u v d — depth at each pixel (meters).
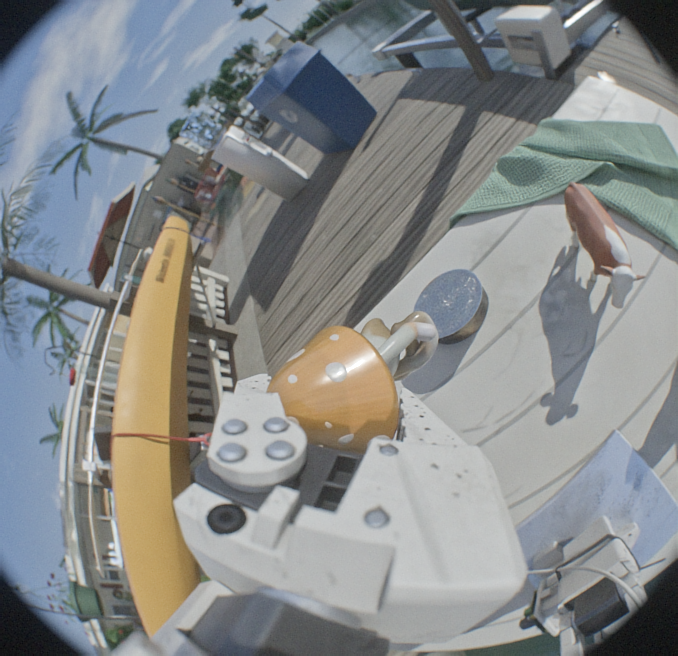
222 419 0.055
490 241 0.265
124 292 1.298
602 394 0.137
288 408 0.084
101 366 0.907
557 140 0.189
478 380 0.242
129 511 0.355
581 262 0.177
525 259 0.229
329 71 1.142
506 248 0.248
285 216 2.016
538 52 0.454
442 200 0.969
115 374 10.818
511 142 0.739
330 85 1.208
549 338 0.194
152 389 0.599
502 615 0.096
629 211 0.121
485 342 0.247
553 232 0.205
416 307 0.276
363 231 1.272
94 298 1.559
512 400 0.208
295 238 1.770
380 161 1.328
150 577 0.271
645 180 0.099
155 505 0.412
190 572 0.375
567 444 0.150
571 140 0.170
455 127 0.975
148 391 0.584
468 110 0.926
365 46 4.004
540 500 0.147
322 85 1.183
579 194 0.135
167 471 0.500
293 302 1.556
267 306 1.787
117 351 5.881
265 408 0.063
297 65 1.021
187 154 5.882
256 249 2.265
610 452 0.106
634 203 0.116
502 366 0.226
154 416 0.558
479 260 0.272
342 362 0.092
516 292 0.231
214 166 6.571
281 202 2.184
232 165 1.609
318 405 0.084
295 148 2.473
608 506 0.084
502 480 0.186
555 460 0.154
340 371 0.090
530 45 0.456
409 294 0.336
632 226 0.125
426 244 0.977
